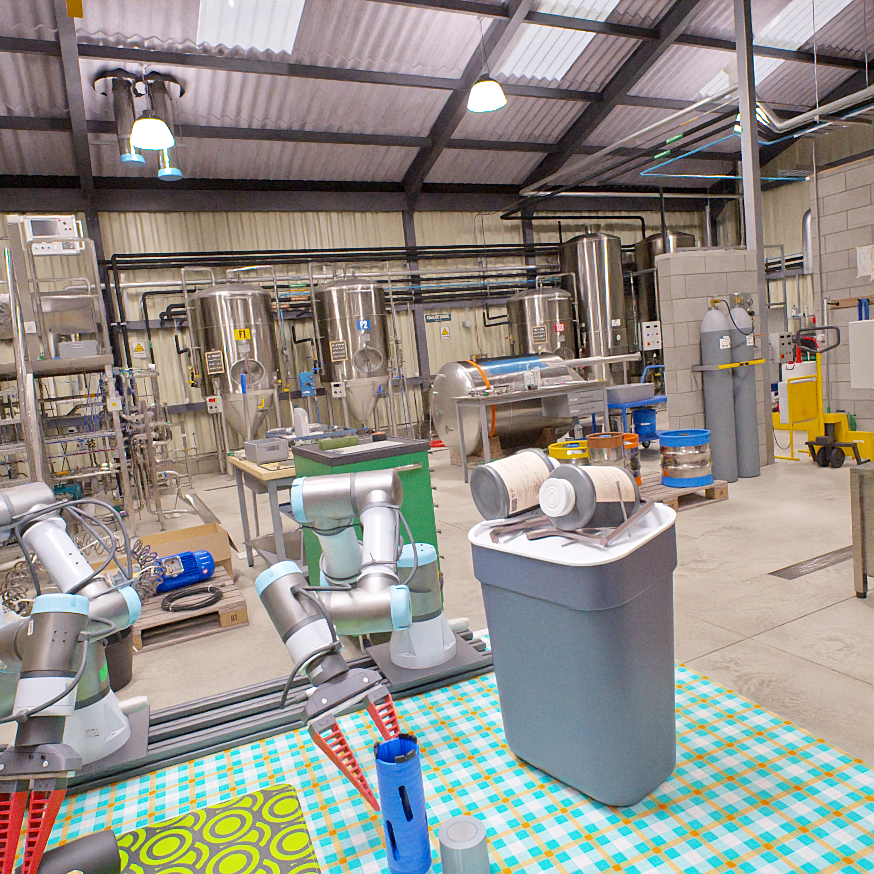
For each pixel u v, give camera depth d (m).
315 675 0.827
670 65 9.922
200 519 6.620
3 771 0.756
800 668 2.560
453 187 11.569
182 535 4.571
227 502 7.397
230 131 8.845
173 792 0.993
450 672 1.230
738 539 4.199
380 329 9.753
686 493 5.014
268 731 1.115
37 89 7.603
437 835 0.845
